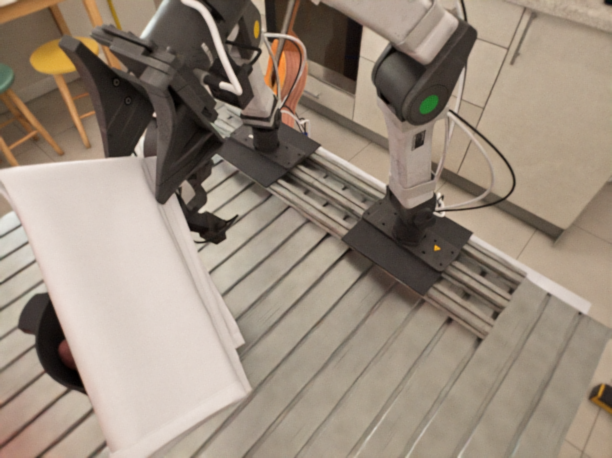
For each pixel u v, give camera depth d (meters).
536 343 0.719
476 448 0.616
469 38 0.439
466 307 0.731
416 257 0.788
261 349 0.717
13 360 0.712
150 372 0.277
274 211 0.918
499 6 1.306
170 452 0.617
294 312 0.761
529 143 1.513
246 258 0.838
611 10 1.148
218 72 0.379
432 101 0.490
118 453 0.246
